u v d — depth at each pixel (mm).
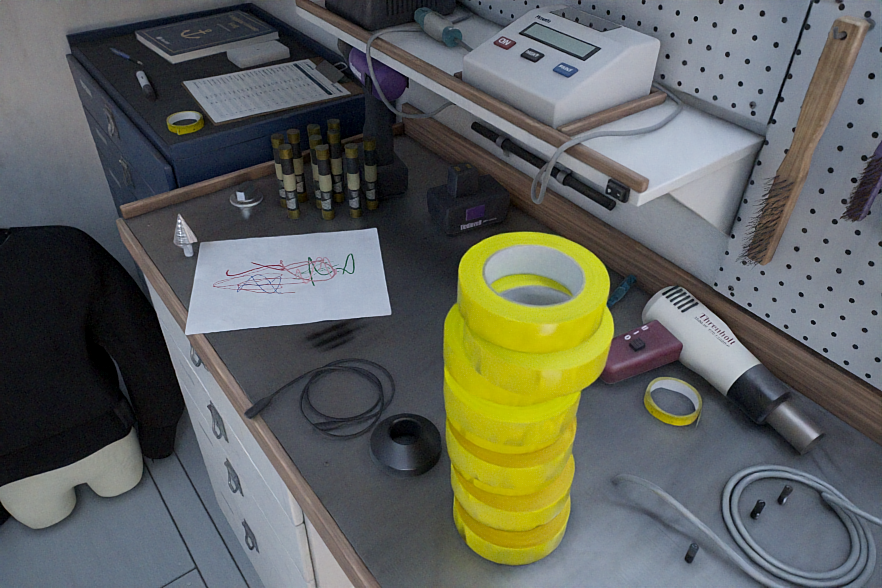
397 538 683
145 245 1062
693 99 836
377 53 965
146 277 1171
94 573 1584
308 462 753
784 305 820
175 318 984
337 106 1311
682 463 762
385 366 870
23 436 1432
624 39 789
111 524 1682
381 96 999
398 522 697
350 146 1061
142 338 1527
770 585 648
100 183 1846
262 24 1654
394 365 872
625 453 771
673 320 857
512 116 781
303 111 1277
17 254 1283
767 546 686
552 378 500
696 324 841
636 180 668
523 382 505
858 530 696
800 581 652
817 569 668
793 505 723
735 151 747
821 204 737
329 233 1098
